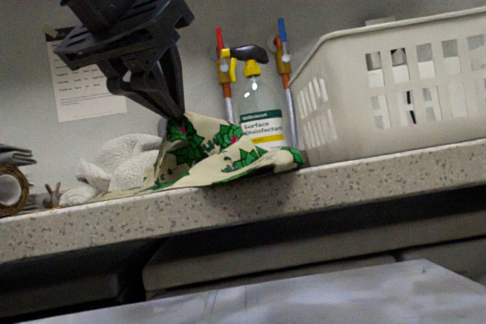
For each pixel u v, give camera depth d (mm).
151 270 372
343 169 333
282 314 196
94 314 252
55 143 1038
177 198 328
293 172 332
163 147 422
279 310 203
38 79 1045
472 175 335
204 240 479
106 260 453
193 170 361
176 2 336
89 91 1045
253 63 869
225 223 328
